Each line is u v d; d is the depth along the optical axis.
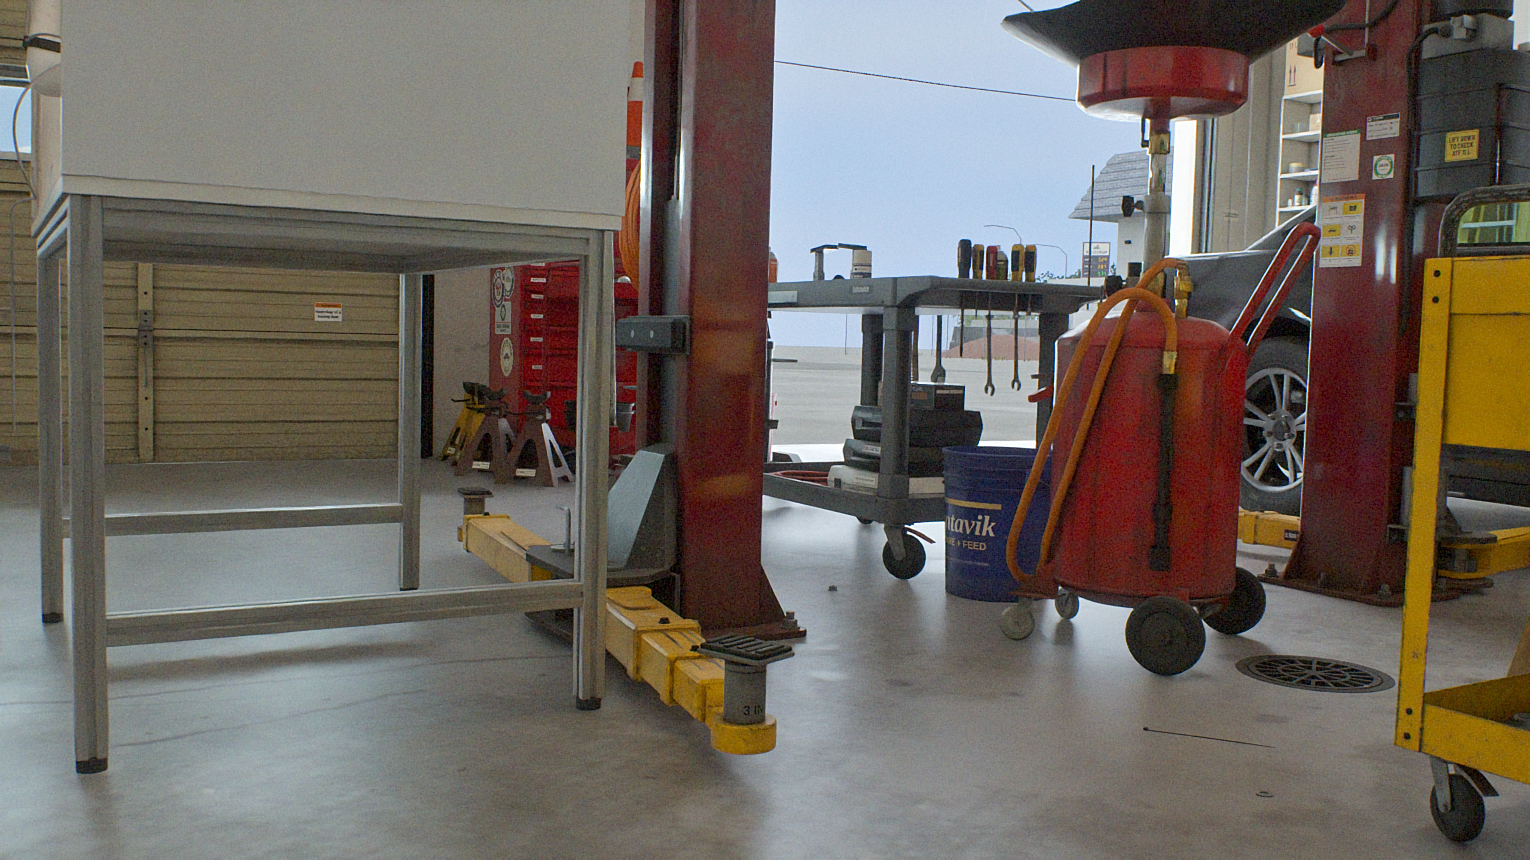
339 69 1.918
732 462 2.795
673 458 2.796
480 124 2.035
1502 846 1.693
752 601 2.845
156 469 5.728
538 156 2.088
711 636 2.739
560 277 6.379
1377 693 2.464
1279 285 4.838
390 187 1.971
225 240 2.657
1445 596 3.425
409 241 2.008
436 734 2.068
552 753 1.991
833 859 1.611
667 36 2.868
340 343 6.371
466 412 6.396
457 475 5.808
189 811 1.701
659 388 2.923
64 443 5.807
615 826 1.700
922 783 1.901
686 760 1.977
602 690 2.236
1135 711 2.307
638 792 1.831
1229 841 1.698
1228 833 1.727
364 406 6.451
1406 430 3.416
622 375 6.580
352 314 6.389
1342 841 1.704
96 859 1.535
